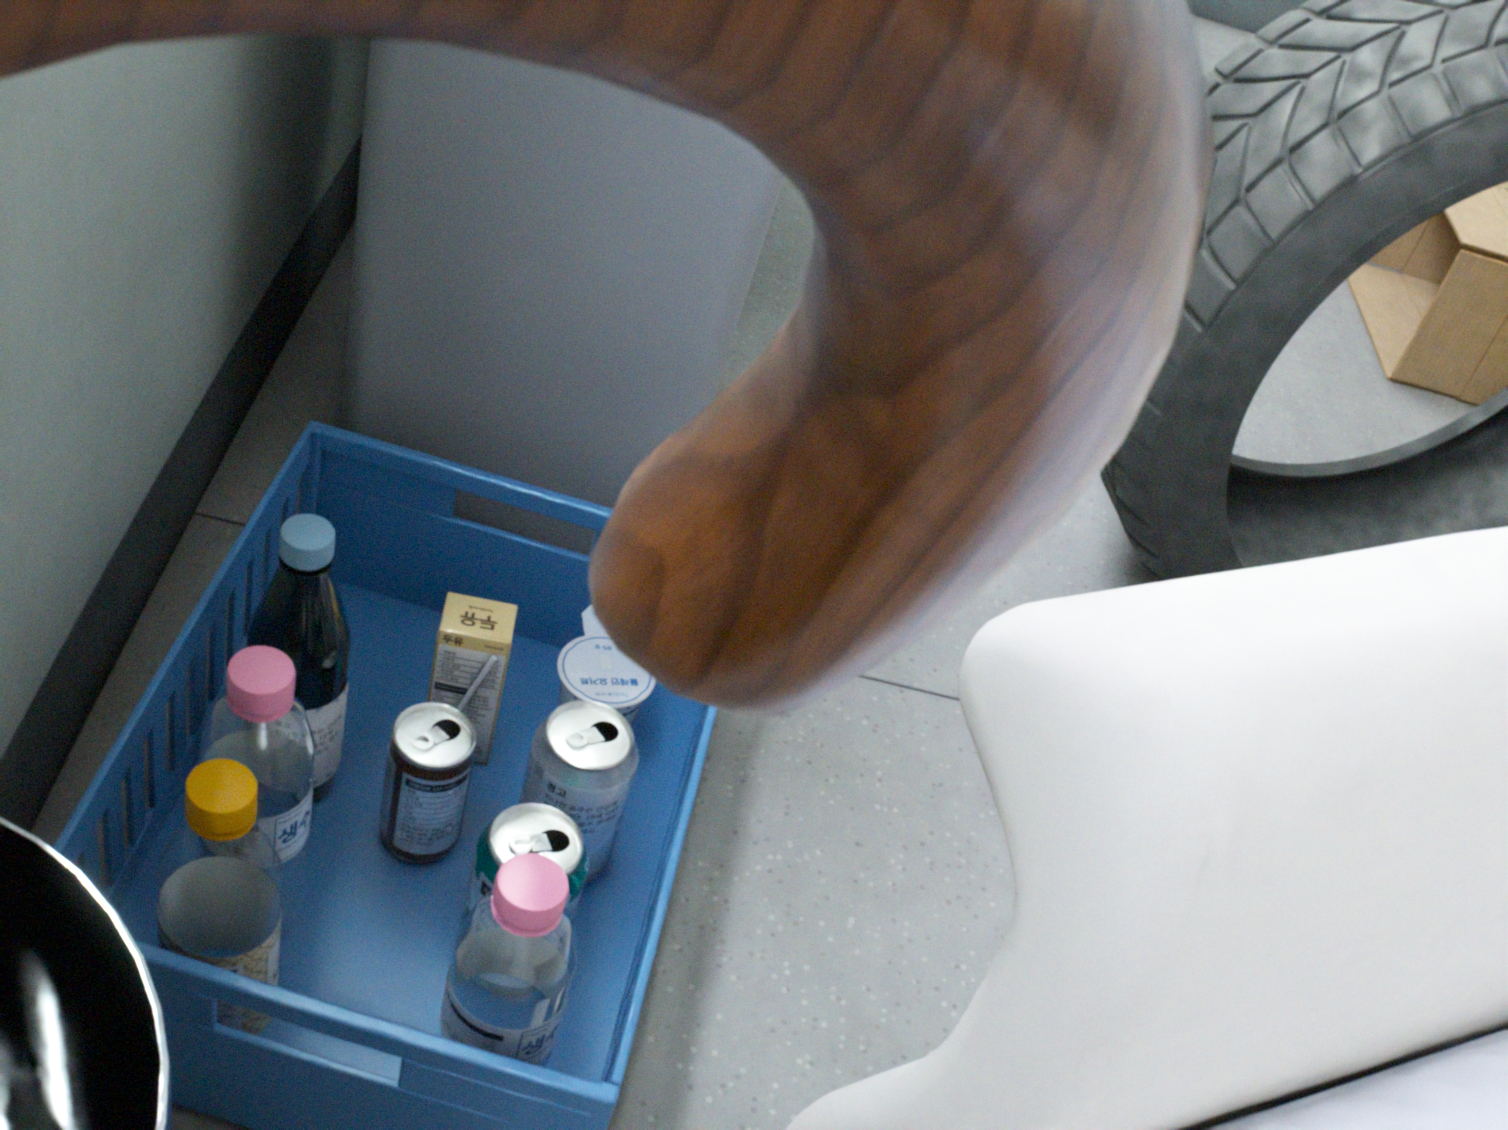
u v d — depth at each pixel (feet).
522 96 3.395
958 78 0.246
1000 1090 1.569
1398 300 6.562
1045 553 4.824
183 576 3.990
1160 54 0.269
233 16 0.220
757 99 0.248
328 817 3.532
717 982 3.504
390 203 3.600
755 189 3.490
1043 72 0.251
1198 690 1.321
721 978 3.514
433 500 3.829
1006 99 0.251
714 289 3.664
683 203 3.527
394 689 3.838
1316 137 3.532
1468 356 5.956
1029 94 0.252
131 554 3.687
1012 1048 1.538
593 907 3.525
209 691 3.539
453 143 3.485
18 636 3.039
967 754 4.163
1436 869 1.534
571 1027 3.298
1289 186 3.549
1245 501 5.046
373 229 3.654
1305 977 1.544
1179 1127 1.805
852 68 0.241
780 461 0.372
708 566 0.395
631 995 2.911
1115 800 1.360
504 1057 2.710
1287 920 1.453
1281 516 5.061
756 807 3.884
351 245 5.162
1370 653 1.403
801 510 0.373
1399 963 1.644
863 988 3.576
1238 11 8.422
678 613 0.403
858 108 0.248
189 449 3.976
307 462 3.776
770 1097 3.327
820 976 3.575
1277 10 8.390
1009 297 0.294
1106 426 0.343
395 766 3.307
